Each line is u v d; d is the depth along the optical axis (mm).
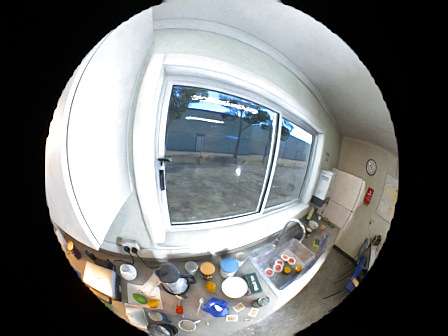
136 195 374
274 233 875
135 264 400
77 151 66
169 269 347
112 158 210
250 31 218
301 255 682
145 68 229
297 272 537
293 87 497
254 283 397
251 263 611
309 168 997
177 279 308
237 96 488
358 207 808
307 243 722
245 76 373
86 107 60
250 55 347
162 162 442
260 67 388
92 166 120
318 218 1054
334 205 984
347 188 801
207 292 369
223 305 268
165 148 451
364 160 745
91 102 69
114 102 158
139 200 369
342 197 868
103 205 152
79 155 73
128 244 369
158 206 480
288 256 758
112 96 137
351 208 679
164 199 507
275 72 423
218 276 499
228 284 435
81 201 73
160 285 334
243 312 223
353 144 984
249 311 225
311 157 967
